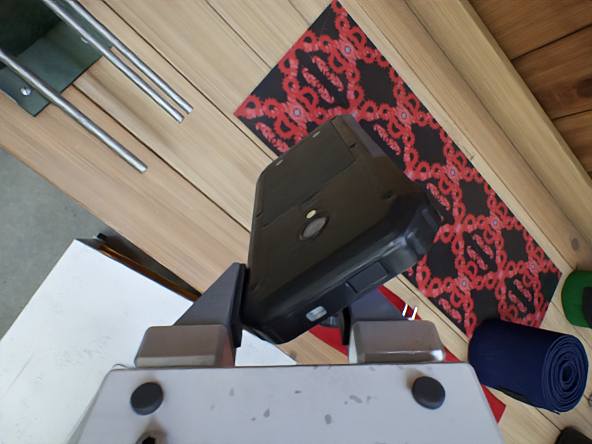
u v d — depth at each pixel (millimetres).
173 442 67
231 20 464
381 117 557
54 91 334
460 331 614
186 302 585
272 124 480
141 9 419
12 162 1085
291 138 491
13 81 361
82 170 388
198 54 445
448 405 71
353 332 96
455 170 619
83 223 1157
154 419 71
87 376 524
